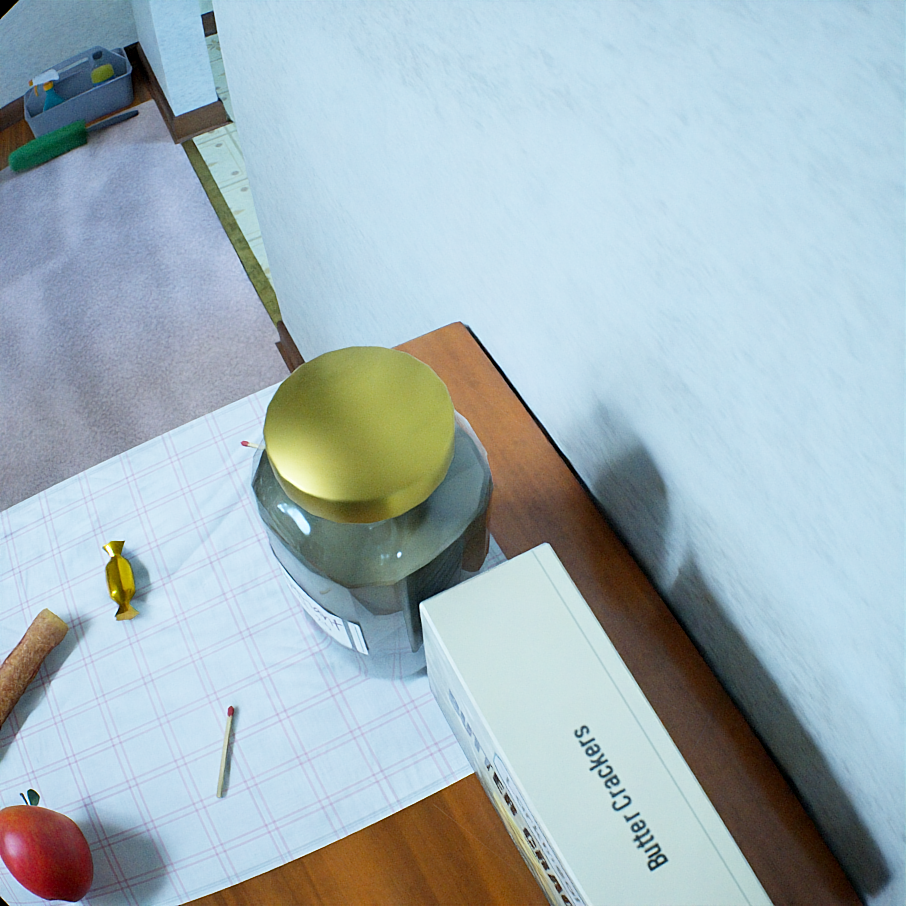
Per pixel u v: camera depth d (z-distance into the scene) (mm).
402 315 698
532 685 286
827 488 275
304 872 357
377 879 357
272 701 406
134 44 2134
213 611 433
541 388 486
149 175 1825
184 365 1485
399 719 402
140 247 1675
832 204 215
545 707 282
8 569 443
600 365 403
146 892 344
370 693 409
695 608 416
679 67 247
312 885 354
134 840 360
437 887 355
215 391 1451
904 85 164
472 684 287
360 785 382
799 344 258
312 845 364
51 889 295
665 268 313
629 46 264
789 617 333
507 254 446
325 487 277
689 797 262
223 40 919
